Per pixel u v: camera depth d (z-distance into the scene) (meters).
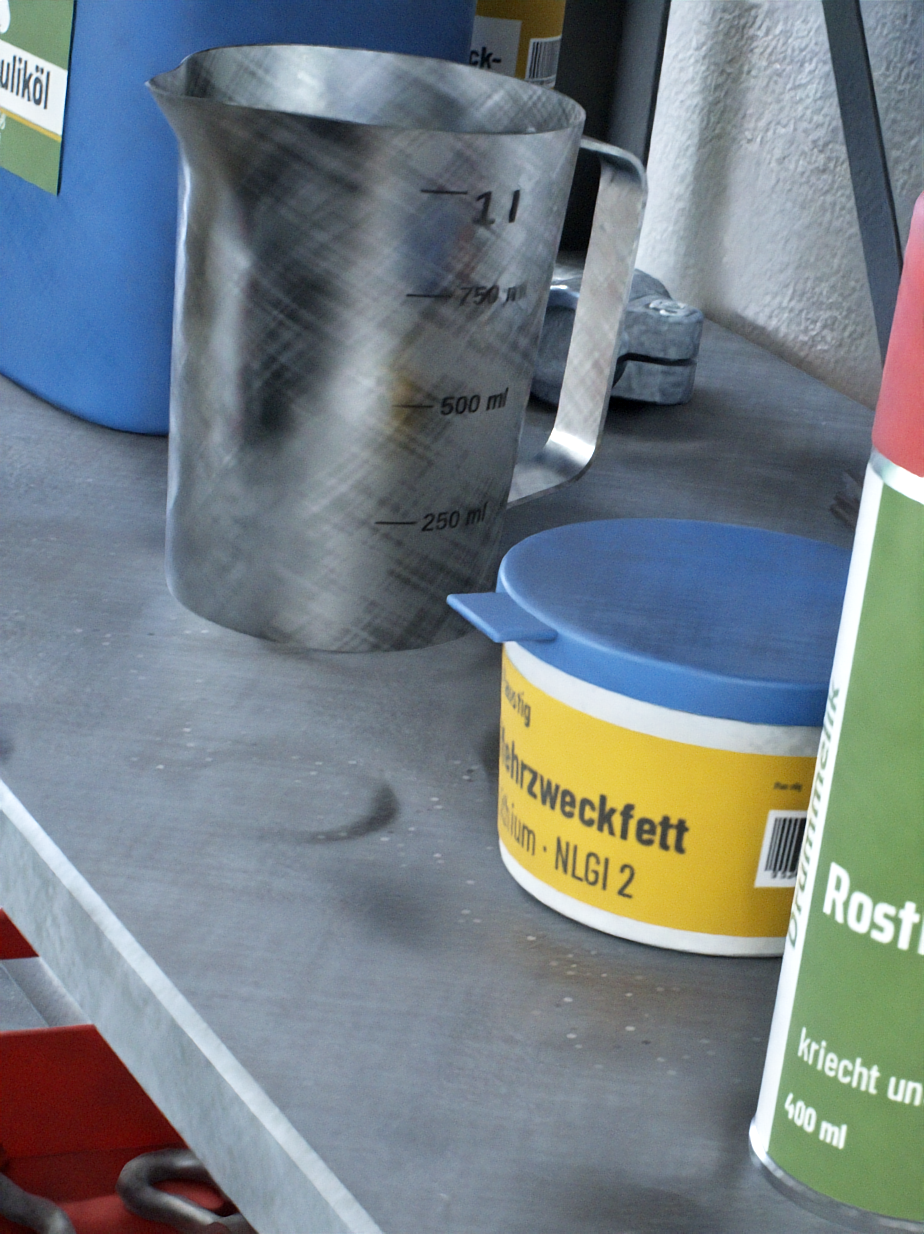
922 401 0.612
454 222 0.879
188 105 0.865
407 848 0.802
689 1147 0.680
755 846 0.755
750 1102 0.703
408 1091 0.685
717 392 1.240
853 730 0.637
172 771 0.825
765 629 0.773
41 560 0.956
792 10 1.359
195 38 1.035
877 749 0.632
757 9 1.382
